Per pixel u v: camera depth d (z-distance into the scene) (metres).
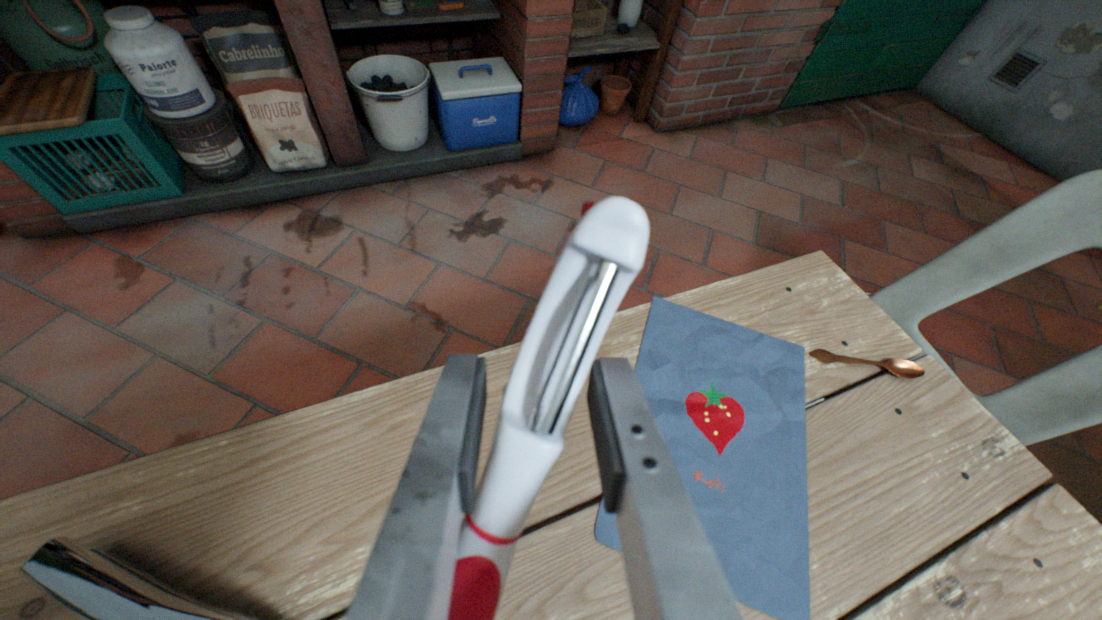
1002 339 1.519
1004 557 0.337
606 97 2.087
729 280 0.486
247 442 0.337
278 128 1.413
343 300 1.364
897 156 2.182
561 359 0.093
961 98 2.453
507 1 1.559
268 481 0.322
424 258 1.498
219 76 1.700
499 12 1.631
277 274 1.400
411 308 1.369
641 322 0.440
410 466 0.069
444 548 0.060
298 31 1.226
